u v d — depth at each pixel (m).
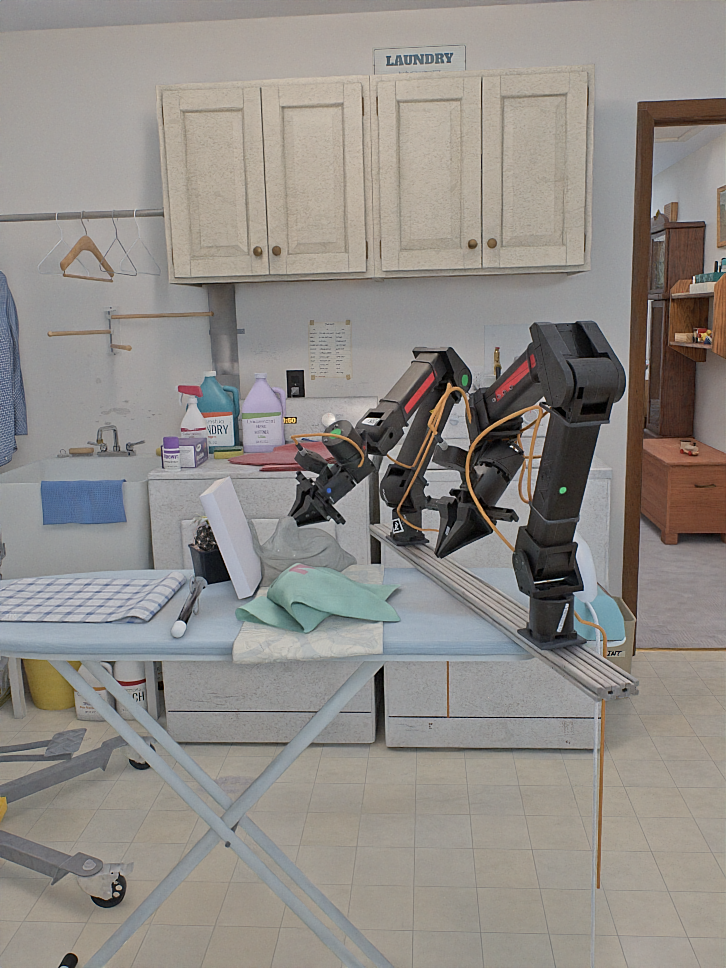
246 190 2.757
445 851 2.178
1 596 1.456
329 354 3.236
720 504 4.903
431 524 2.522
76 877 2.115
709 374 5.549
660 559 4.681
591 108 2.655
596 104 3.004
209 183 2.759
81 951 1.864
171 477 2.580
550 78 2.627
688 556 4.724
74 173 3.172
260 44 3.041
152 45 3.066
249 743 2.764
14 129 3.155
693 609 3.886
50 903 2.022
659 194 6.665
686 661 3.314
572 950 1.827
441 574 1.470
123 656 1.266
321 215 2.754
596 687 1.012
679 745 2.676
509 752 2.662
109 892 1.983
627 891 2.009
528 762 2.599
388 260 2.765
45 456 3.392
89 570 2.835
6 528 2.817
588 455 1.066
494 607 1.297
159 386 3.306
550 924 1.907
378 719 2.904
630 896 1.991
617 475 3.252
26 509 2.795
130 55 3.078
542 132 2.661
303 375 3.254
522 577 1.144
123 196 3.176
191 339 3.262
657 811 2.326
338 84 2.672
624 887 2.023
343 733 2.704
